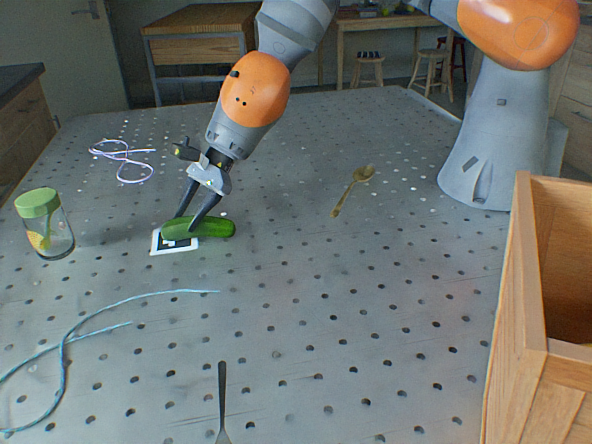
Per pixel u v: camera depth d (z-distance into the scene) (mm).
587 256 412
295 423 525
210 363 606
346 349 619
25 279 776
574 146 2675
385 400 547
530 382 248
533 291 269
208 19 2201
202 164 818
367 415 530
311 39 827
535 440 282
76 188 1076
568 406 250
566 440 276
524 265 292
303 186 1042
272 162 1164
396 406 539
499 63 816
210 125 823
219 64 4202
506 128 856
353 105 1553
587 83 2508
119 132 1403
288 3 786
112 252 839
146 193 1040
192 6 2771
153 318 684
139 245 856
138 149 1262
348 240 847
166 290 733
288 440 506
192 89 4392
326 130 1352
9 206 1010
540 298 263
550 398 251
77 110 2793
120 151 1254
